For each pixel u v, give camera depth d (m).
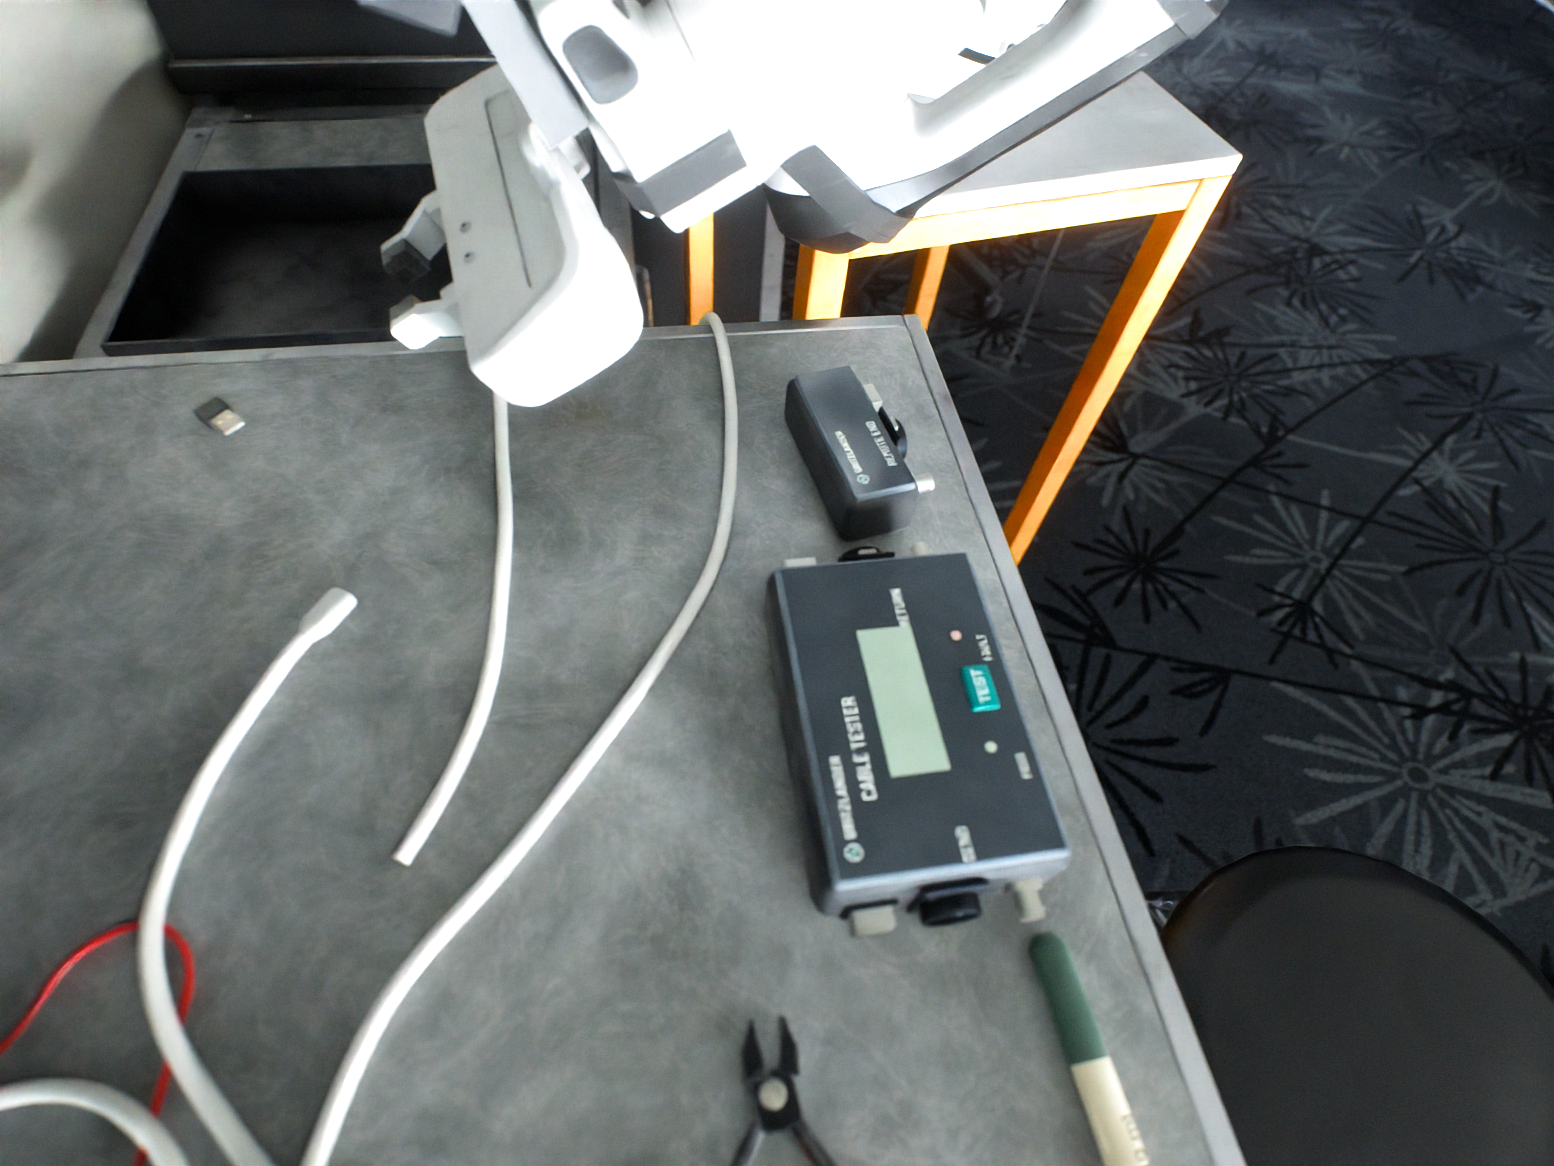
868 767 0.311
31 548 0.393
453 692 0.364
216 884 0.312
